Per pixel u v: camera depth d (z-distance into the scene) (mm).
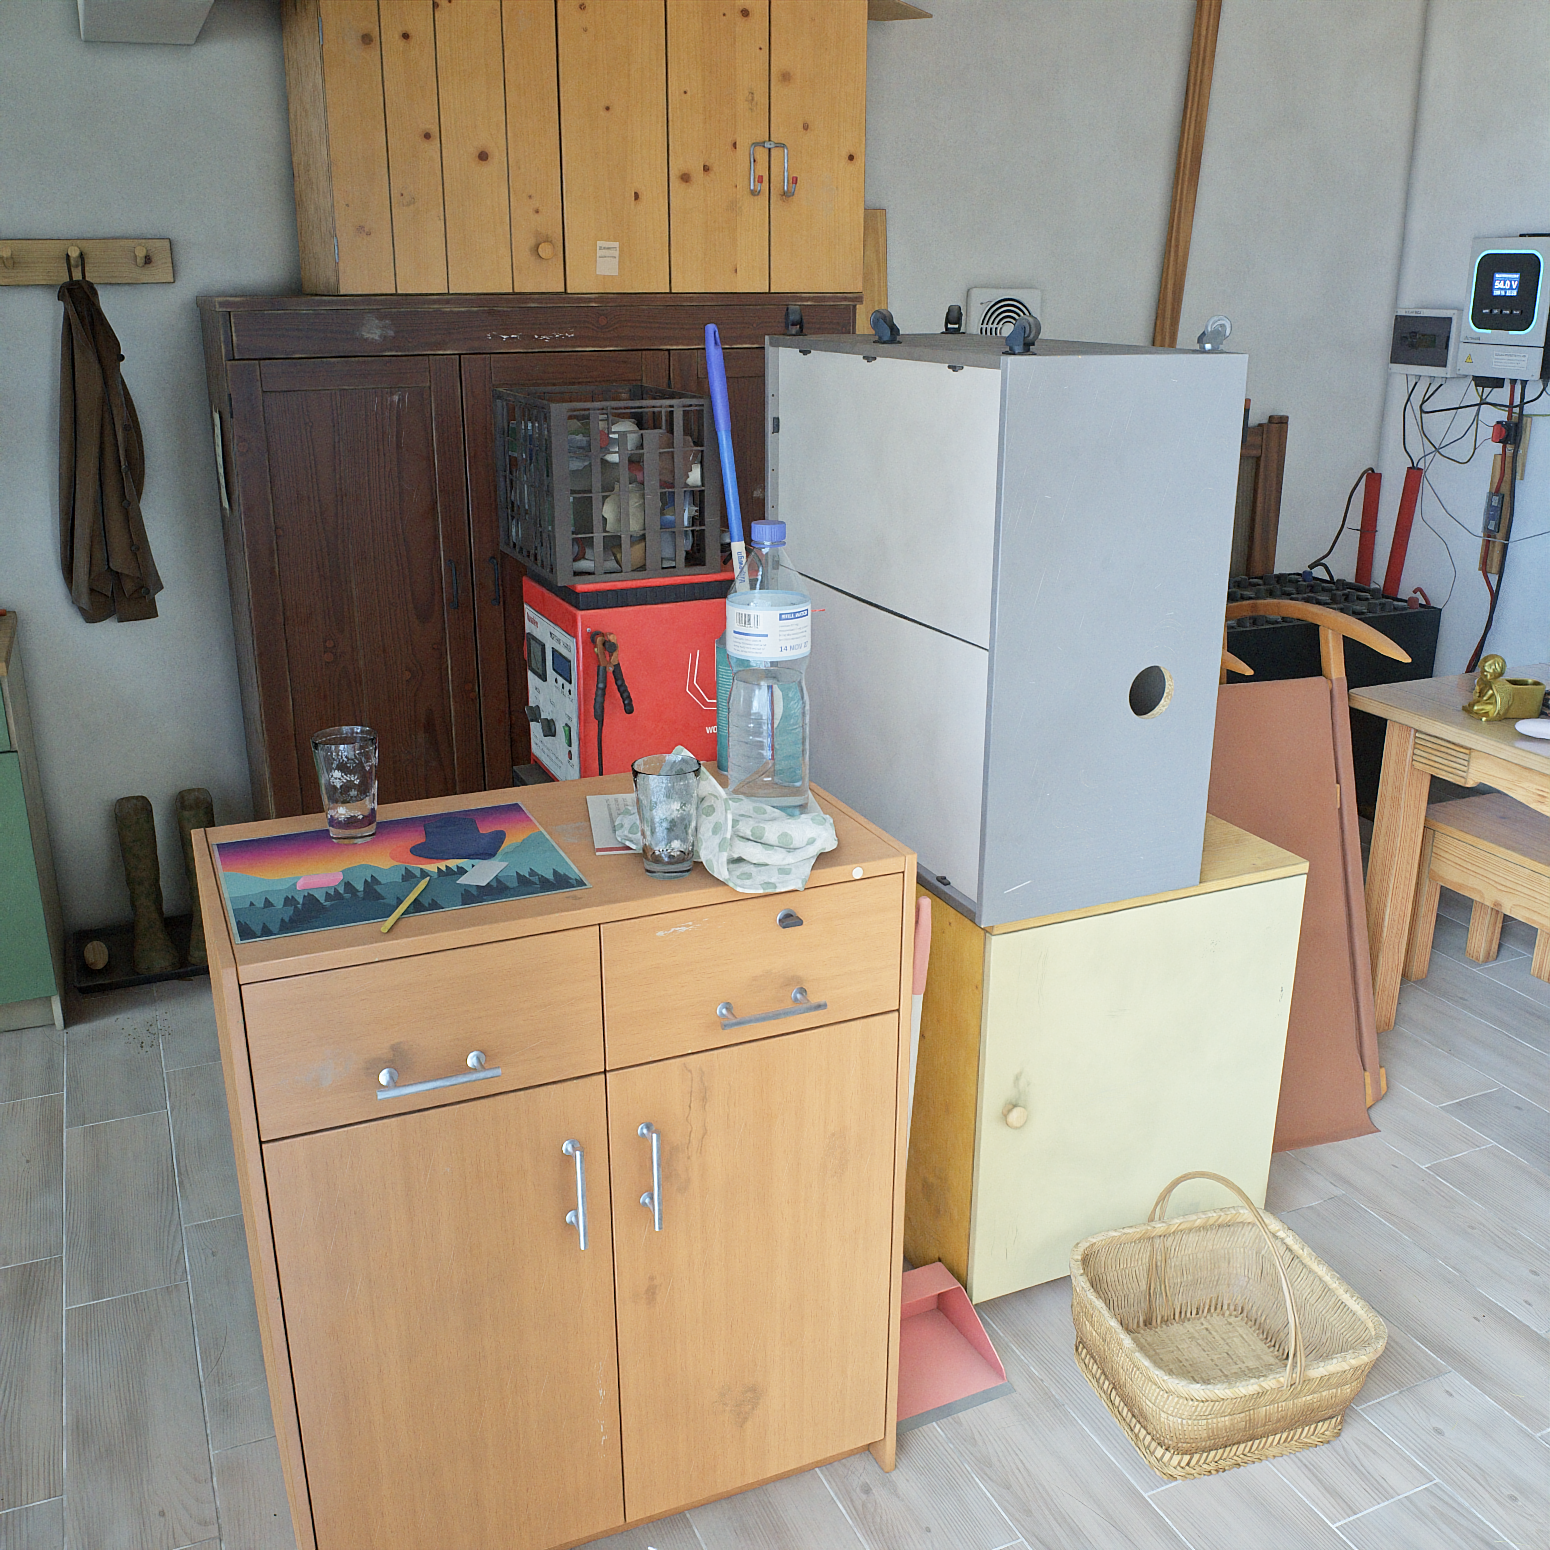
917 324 4284
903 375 2187
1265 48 4488
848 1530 2008
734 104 3292
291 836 1858
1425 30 4707
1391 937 3267
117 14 2924
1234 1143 2521
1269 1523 2014
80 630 3608
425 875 1738
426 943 1586
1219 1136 2500
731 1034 1780
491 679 3452
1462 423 4797
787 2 3273
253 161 3465
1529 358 4403
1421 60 4736
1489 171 4568
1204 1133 2482
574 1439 1861
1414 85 4753
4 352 3368
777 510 2653
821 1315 1969
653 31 3175
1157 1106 2417
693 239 3344
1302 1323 2282
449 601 3359
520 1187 1722
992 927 2168
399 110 3017
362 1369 1706
